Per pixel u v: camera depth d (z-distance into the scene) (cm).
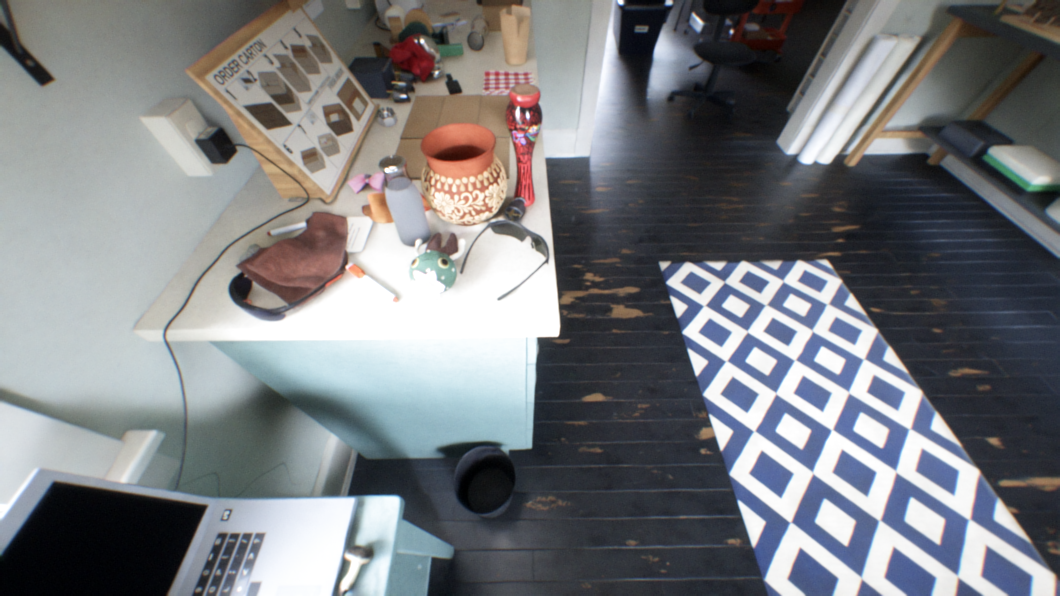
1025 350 159.6
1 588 36.7
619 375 153.4
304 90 81.0
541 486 127.6
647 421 141.4
